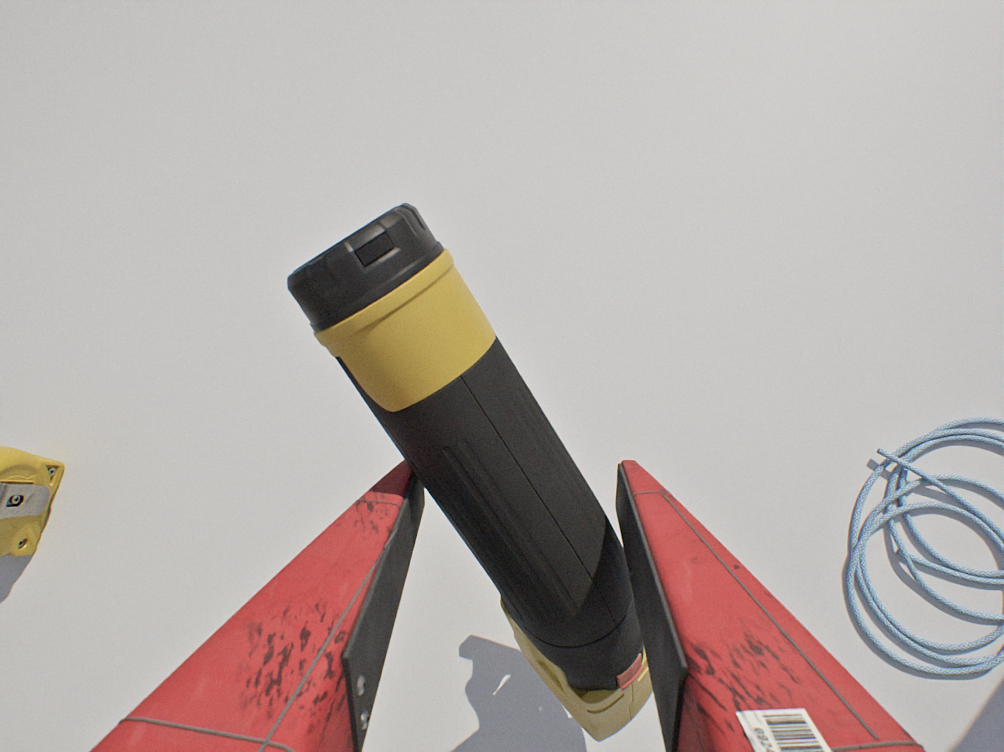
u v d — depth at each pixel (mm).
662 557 144
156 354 422
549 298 402
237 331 419
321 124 441
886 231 388
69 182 452
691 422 379
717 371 383
